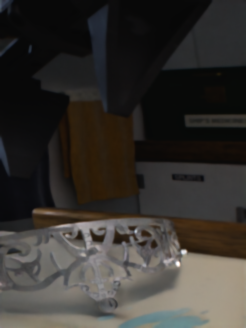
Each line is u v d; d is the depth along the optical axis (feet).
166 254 1.375
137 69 0.946
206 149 5.711
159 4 0.954
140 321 1.223
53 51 1.151
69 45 1.100
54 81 5.622
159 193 6.295
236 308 1.249
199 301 1.308
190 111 5.927
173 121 6.092
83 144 5.577
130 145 5.914
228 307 1.259
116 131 5.753
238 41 6.382
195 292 1.365
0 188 5.097
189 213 6.149
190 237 1.662
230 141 5.545
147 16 0.969
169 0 0.941
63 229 1.291
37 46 1.198
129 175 5.994
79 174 5.577
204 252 1.649
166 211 6.317
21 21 1.094
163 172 6.175
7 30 1.147
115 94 0.915
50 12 1.075
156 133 6.272
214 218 5.984
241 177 5.641
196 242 1.655
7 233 2.081
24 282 1.542
